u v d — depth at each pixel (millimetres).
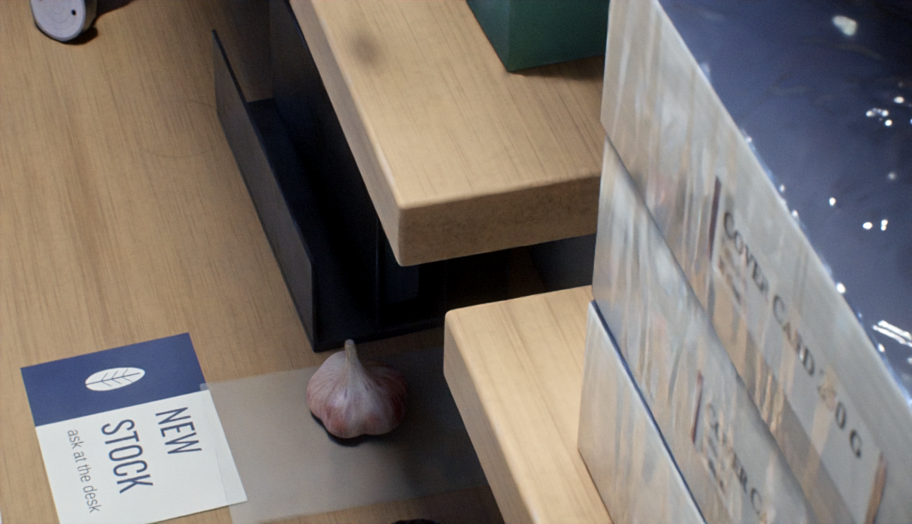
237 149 1380
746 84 366
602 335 453
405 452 1206
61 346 1265
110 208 1361
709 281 382
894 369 314
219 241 1338
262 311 1291
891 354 316
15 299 1295
